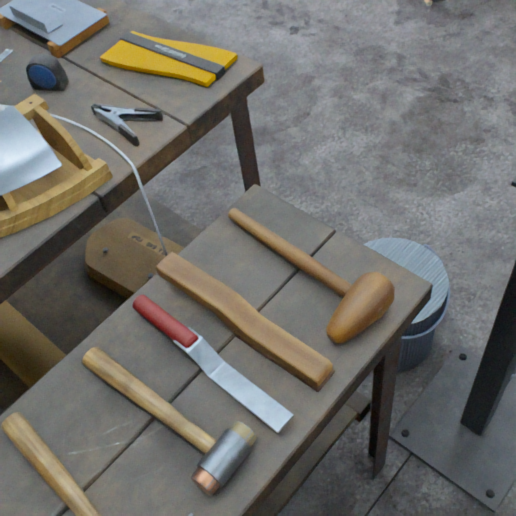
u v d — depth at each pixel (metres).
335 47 2.673
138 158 1.138
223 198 2.234
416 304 0.989
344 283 0.979
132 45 1.324
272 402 0.898
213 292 0.973
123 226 1.817
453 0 2.774
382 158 2.260
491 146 2.234
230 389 0.925
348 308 0.937
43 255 1.060
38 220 1.069
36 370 1.502
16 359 1.535
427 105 2.396
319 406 0.905
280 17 2.849
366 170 2.235
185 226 1.857
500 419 1.646
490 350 1.332
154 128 1.182
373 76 2.533
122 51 1.315
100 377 0.962
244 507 0.834
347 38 2.700
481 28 2.635
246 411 0.914
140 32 1.374
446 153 2.239
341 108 2.442
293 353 0.924
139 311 1.013
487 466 1.580
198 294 0.976
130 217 1.903
